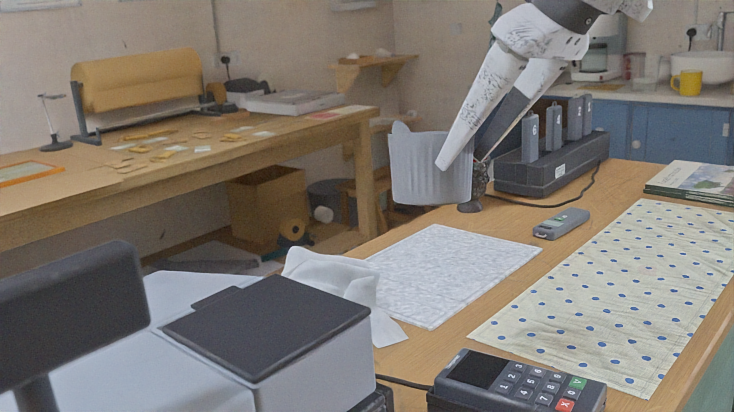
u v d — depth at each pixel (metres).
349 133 2.669
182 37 2.849
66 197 1.731
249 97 2.909
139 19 2.681
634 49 3.002
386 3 3.841
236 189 2.863
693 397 0.750
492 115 3.182
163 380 0.469
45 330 0.359
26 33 2.350
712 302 0.860
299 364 0.483
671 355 0.749
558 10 0.520
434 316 0.876
